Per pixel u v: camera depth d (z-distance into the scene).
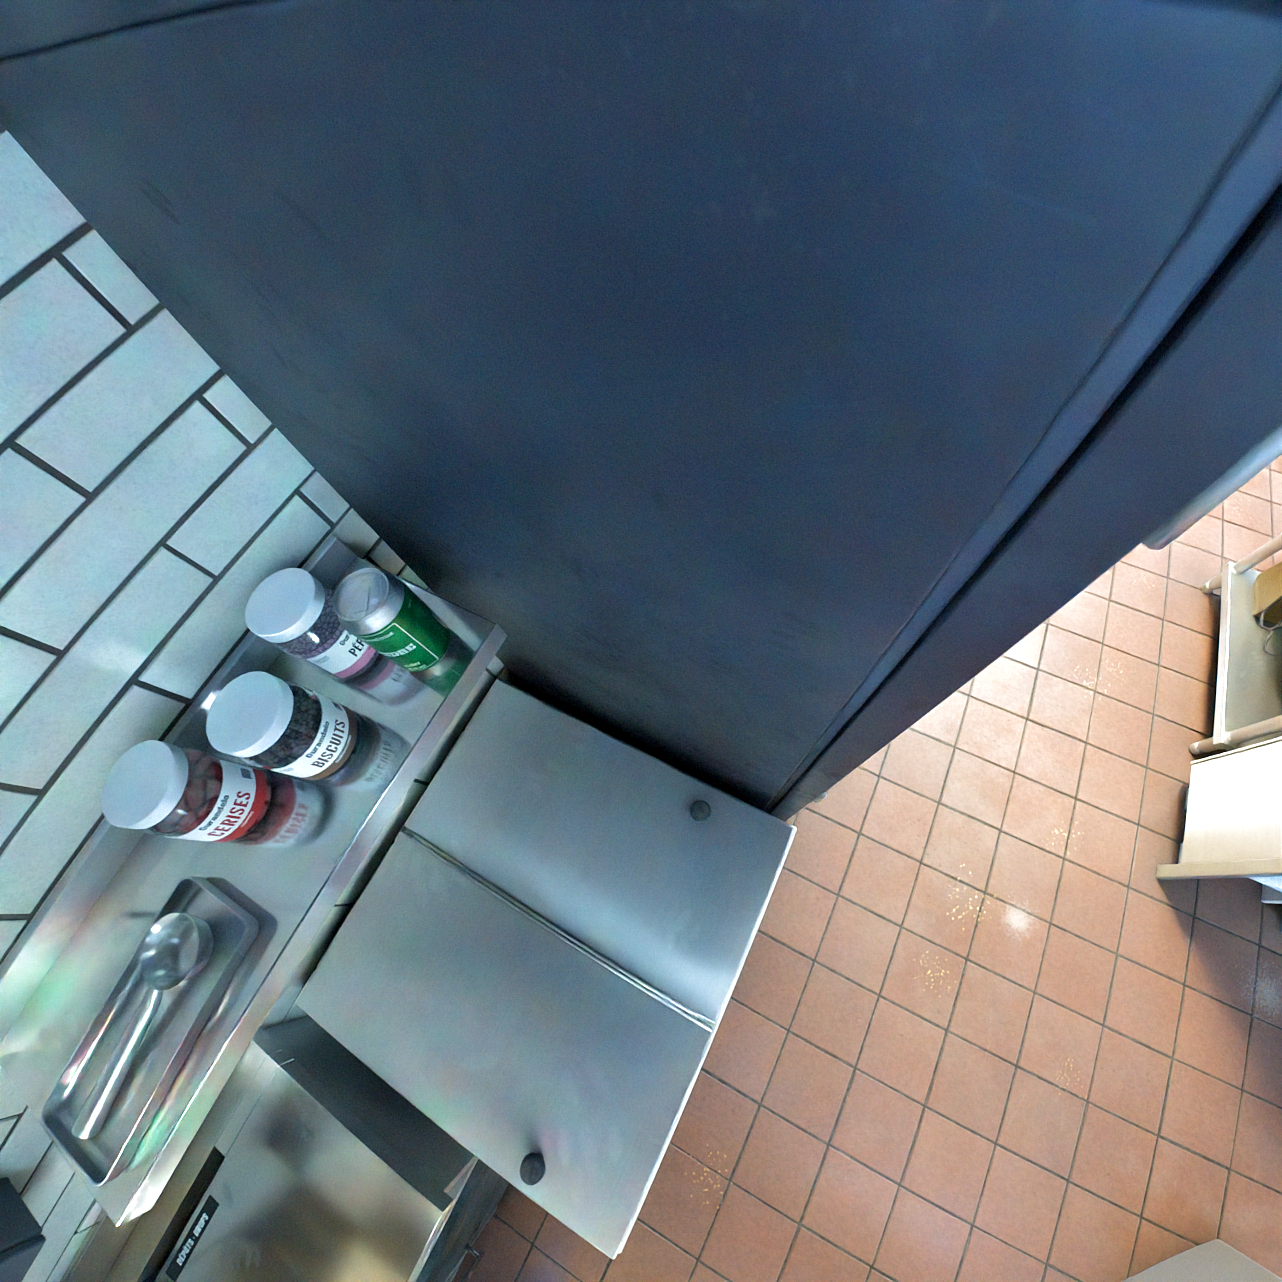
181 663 0.497
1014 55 0.086
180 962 0.436
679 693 0.580
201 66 0.164
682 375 0.195
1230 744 1.454
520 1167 0.641
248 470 0.490
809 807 1.662
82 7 0.159
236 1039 0.422
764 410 0.191
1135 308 0.117
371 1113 0.745
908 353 0.147
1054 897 1.477
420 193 0.176
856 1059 1.364
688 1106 1.356
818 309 0.149
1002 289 0.122
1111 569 1.905
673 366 0.193
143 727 0.483
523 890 0.824
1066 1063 1.298
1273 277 0.094
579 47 0.117
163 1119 0.390
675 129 0.125
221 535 0.491
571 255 0.171
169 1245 0.657
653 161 0.134
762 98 0.111
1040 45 0.084
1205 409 0.121
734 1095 1.357
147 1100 0.393
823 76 0.103
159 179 0.230
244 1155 0.677
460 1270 1.234
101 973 0.445
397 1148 0.707
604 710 0.906
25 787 0.406
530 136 0.142
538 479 0.317
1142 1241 1.112
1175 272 0.107
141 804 0.394
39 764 0.410
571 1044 0.726
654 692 0.630
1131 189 0.094
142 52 0.167
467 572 0.572
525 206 0.163
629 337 0.191
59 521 0.369
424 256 0.201
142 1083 0.399
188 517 0.458
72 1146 0.373
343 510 0.605
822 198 0.124
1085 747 1.648
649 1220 1.253
